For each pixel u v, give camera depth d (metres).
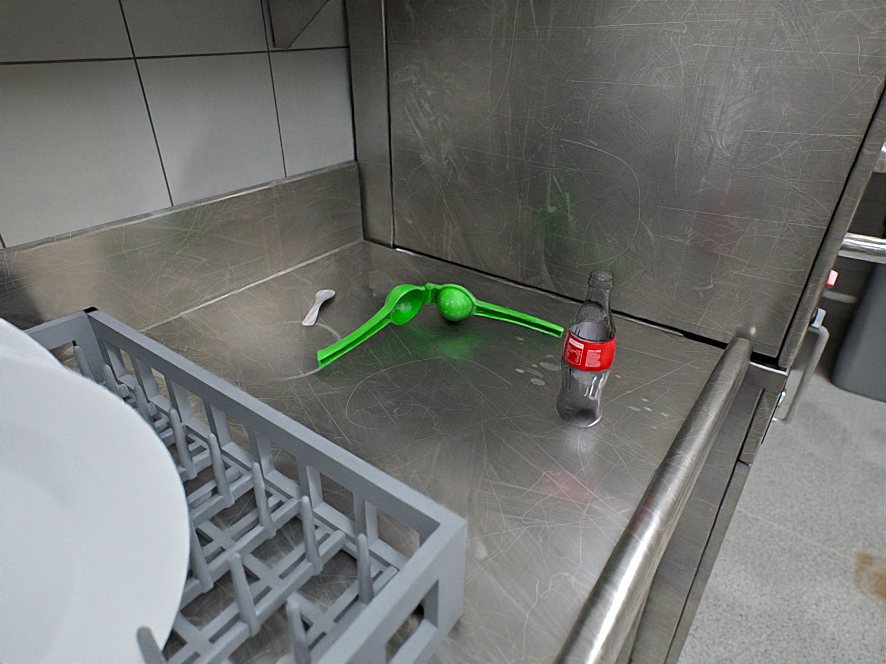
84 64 0.651
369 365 0.704
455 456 0.563
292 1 0.772
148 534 0.344
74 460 0.315
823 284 0.661
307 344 0.746
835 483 1.728
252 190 0.847
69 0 0.623
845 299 2.337
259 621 0.395
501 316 0.786
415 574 0.334
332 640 0.376
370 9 0.874
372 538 0.443
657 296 0.780
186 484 0.529
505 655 0.394
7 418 0.289
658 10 0.644
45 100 0.631
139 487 0.338
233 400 0.480
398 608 0.323
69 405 0.305
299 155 0.931
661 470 0.515
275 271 0.929
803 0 0.569
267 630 0.408
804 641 1.304
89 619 0.330
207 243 0.812
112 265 0.714
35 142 0.635
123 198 0.727
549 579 0.445
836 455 1.835
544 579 0.445
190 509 0.485
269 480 0.504
